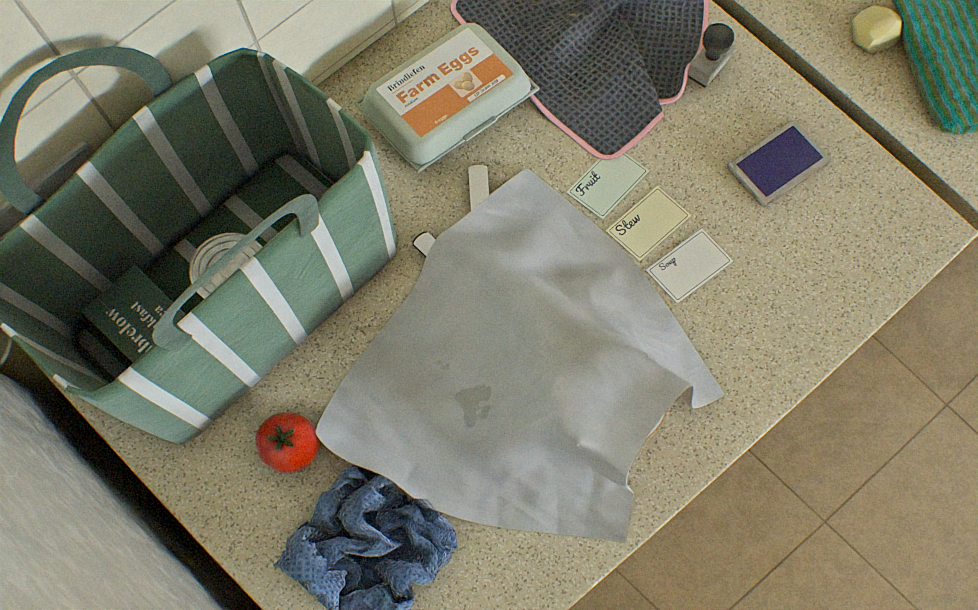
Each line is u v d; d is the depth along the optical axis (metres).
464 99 1.306
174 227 1.306
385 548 1.218
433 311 1.316
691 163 1.361
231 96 1.179
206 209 1.330
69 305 1.252
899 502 2.164
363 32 1.360
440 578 1.248
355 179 1.077
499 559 1.253
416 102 1.306
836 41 1.400
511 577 1.248
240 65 1.130
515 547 1.256
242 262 1.220
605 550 1.255
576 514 1.262
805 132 1.371
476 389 1.278
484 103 1.309
